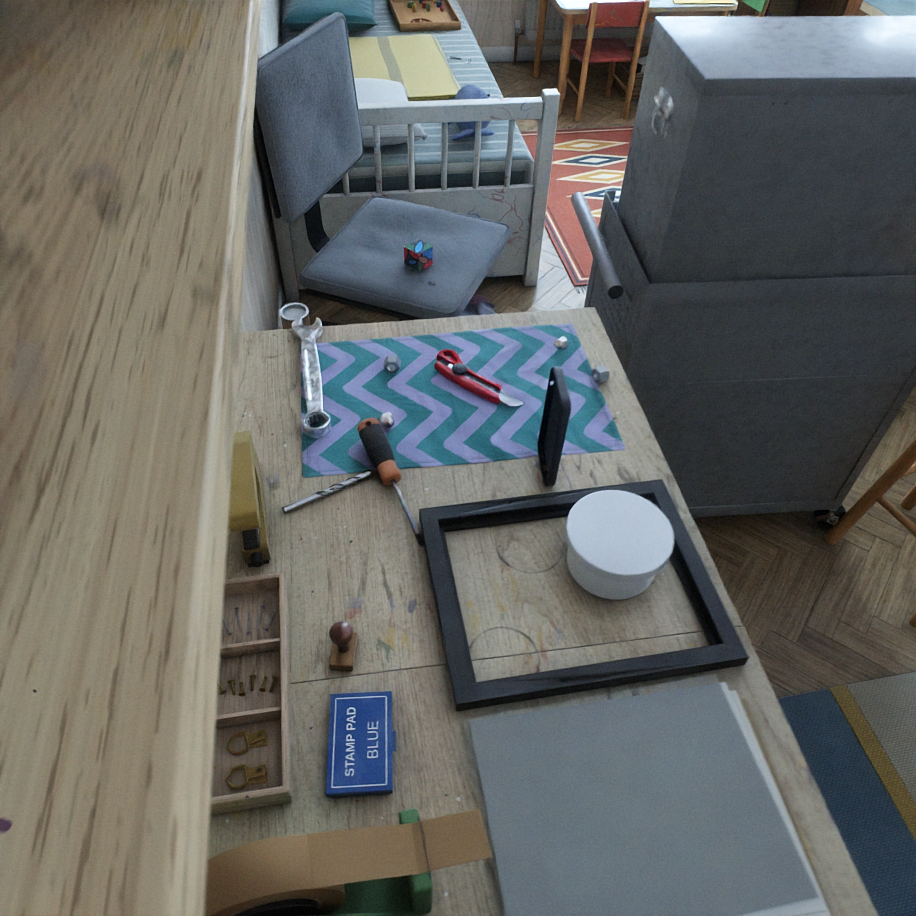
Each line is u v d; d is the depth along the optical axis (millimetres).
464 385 1098
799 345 1456
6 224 222
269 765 723
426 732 754
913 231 1292
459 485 977
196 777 123
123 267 209
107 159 251
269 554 879
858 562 1845
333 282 1879
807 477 1757
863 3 2425
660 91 1233
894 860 1382
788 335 1435
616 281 1319
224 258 213
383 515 940
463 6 3813
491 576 883
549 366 1143
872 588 1795
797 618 1733
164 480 156
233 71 305
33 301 197
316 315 2466
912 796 1461
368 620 839
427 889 587
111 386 175
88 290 201
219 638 151
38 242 216
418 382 1110
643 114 1326
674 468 1689
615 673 781
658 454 1024
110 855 108
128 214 228
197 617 136
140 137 263
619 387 1115
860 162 1189
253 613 835
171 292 201
